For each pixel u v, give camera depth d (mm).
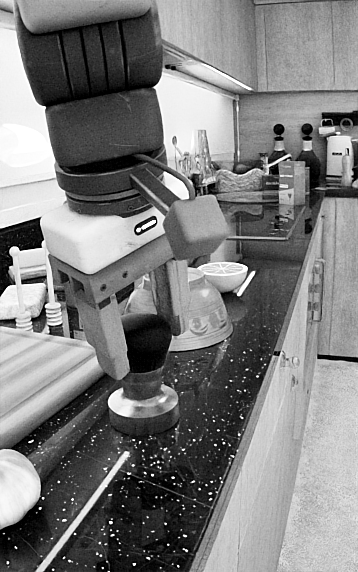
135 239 300
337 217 2244
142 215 297
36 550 260
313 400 2115
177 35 1261
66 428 390
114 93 257
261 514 676
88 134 256
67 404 428
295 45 2356
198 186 1773
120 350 341
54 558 254
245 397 426
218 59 1687
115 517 288
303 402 1272
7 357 488
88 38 223
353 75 2304
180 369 488
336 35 2270
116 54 231
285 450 983
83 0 184
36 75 230
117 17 208
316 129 2746
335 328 2401
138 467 337
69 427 391
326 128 2656
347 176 2288
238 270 707
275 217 1372
